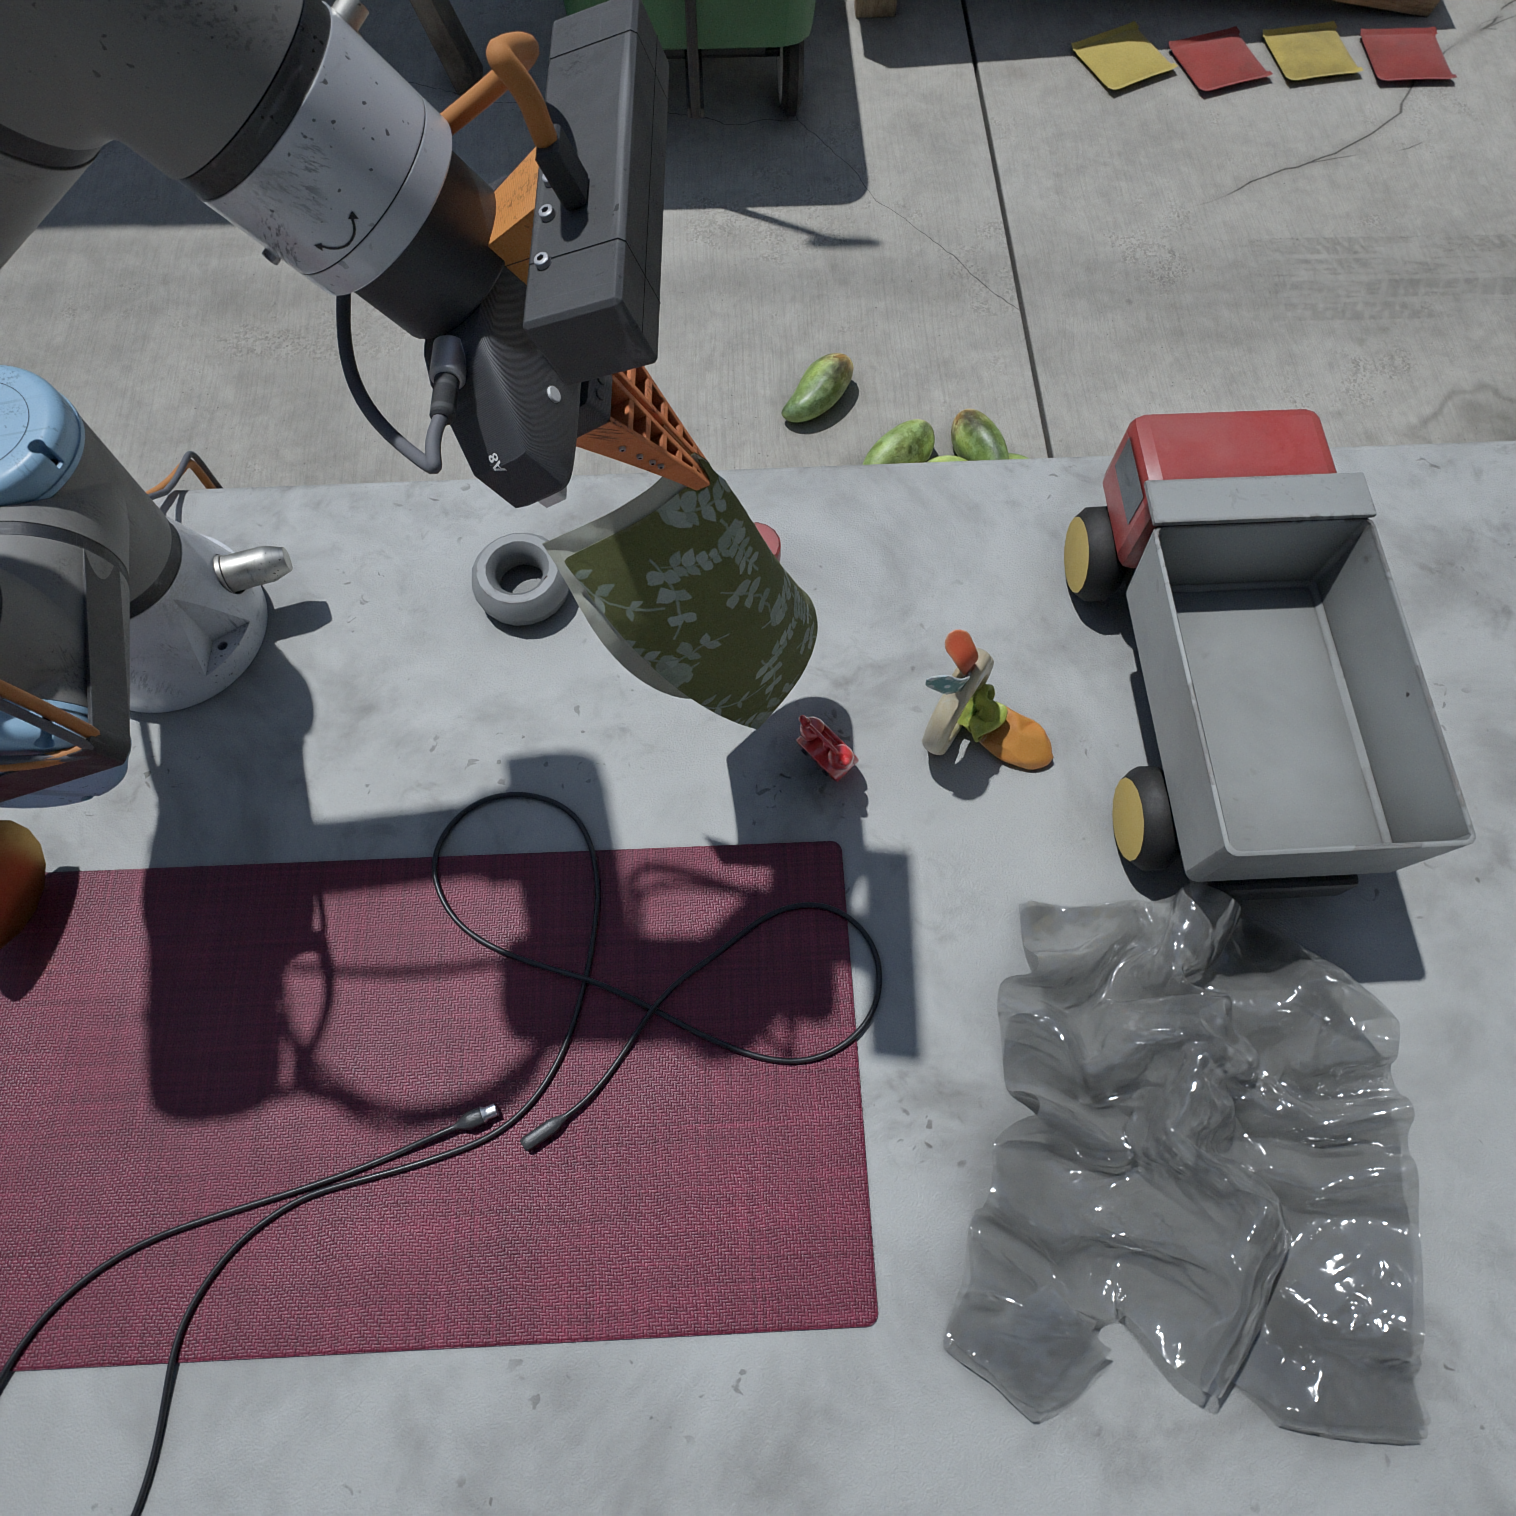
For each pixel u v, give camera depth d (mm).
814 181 1930
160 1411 549
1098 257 1866
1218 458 635
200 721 702
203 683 693
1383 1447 552
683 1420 553
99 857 666
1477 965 648
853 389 1749
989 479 782
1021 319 1811
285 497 770
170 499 769
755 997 635
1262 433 643
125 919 649
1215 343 1794
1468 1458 550
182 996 632
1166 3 2129
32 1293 571
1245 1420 556
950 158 1956
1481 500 779
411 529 761
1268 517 609
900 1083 619
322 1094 612
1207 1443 552
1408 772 586
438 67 2036
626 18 320
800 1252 583
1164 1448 551
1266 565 650
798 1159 601
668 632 518
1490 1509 542
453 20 1929
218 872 661
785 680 619
